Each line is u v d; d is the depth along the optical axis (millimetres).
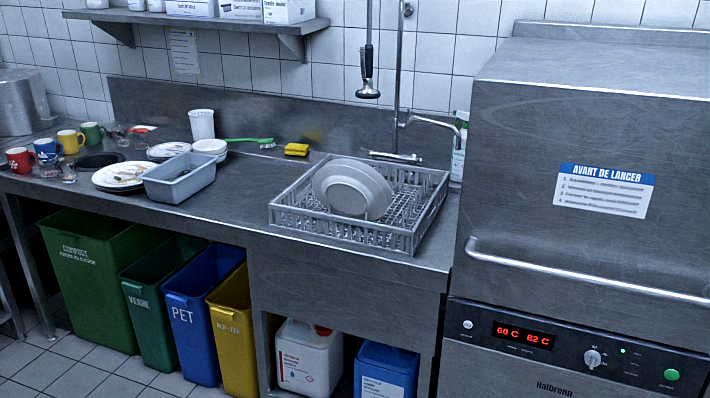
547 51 1525
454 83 2011
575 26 1687
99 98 2734
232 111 2436
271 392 2079
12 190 2097
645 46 1611
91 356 2450
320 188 1713
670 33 1599
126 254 2275
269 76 2301
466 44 1935
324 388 2003
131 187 1982
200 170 2000
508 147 1249
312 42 2159
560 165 1221
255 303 1885
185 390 2268
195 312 2082
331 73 2185
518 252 1353
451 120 2062
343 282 1655
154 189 1914
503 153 1260
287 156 2291
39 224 2276
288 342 1970
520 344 1453
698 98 1066
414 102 2102
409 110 2047
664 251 1214
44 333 2592
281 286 1764
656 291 1190
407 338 1652
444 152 2129
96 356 2450
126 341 2416
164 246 2413
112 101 2690
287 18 1894
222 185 2080
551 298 1372
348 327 1727
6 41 2815
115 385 2291
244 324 2003
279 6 1887
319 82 2223
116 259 2224
